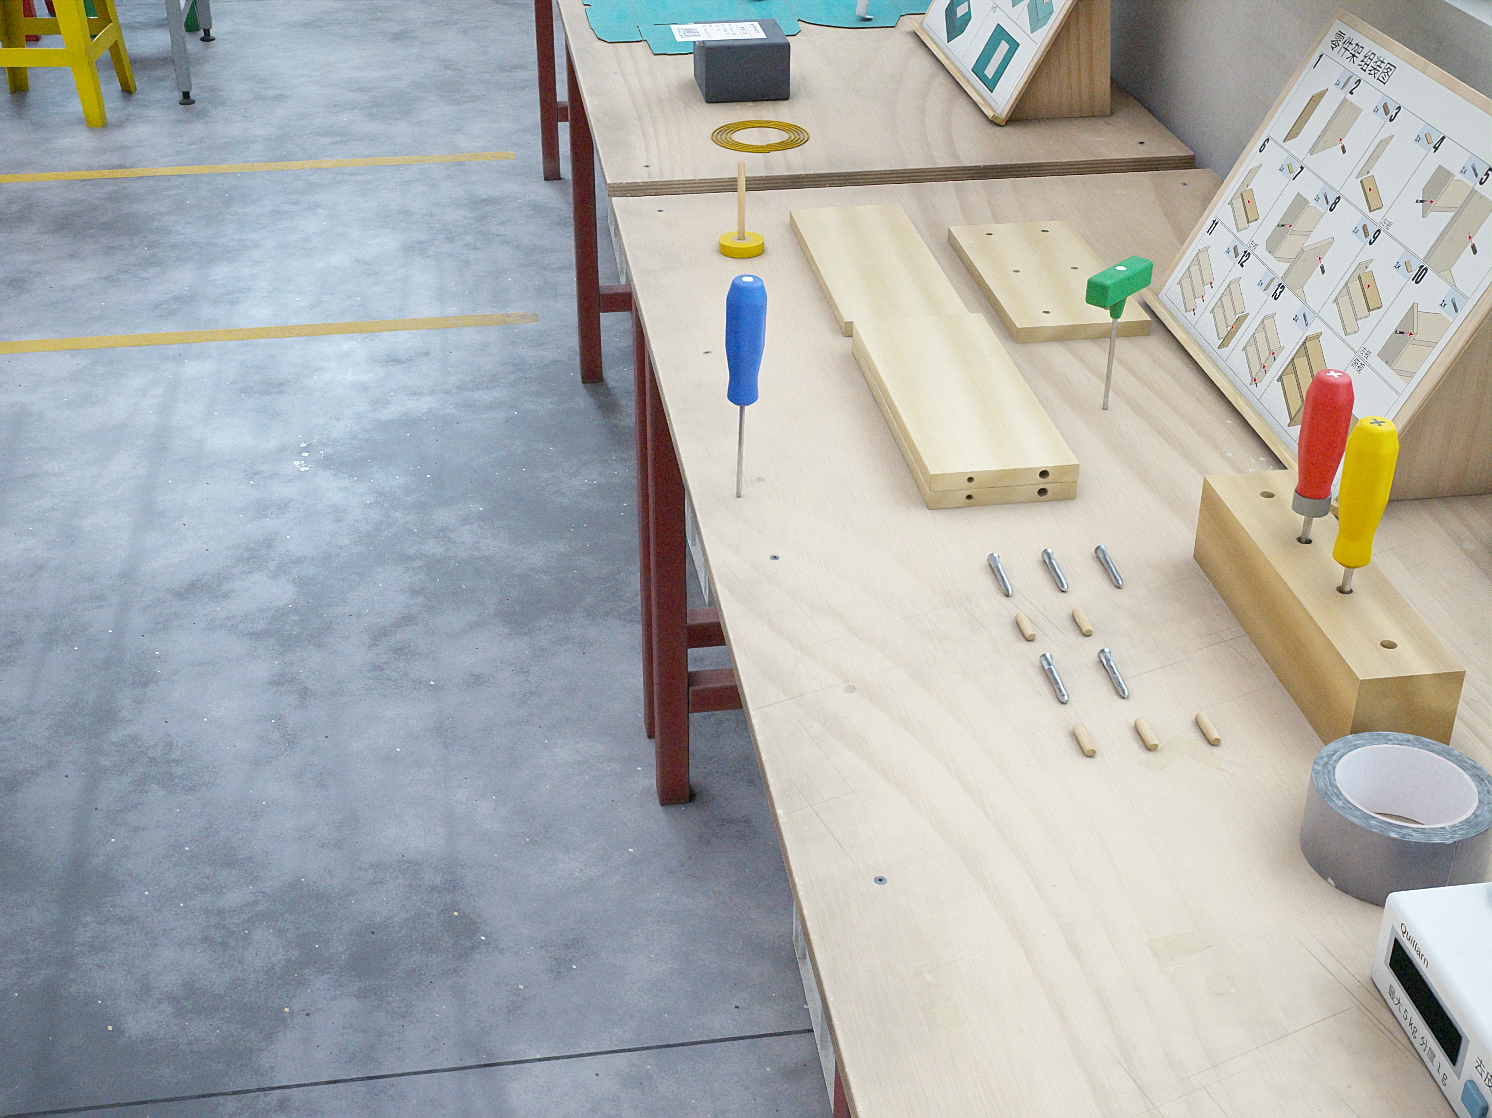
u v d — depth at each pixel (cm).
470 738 263.7
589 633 286.8
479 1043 213.7
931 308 185.0
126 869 239.5
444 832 246.0
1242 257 177.7
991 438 157.5
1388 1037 103.2
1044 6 238.7
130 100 515.1
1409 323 152.3
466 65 544.3
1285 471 144.4
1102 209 213.3
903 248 198.6
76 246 422.7
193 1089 207.7
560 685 274.9
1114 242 204.6
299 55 552.7
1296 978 107.1
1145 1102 99.1
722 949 227.1
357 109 508.7
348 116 503.5
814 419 167.7
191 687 274.2
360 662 279.9
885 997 105.7
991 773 123.4
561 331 383.2
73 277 407.2
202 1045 213.4
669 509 229.2
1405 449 152.8
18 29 513.6
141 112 506.1
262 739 263.4
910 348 173.0
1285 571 131.7
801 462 160.7
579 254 349.2
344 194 451.9
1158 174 223.5
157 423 347.3
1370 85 168.9
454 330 383.6
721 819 248.4
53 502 321.6
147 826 246.9
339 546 309.1
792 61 263.4
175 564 304.0
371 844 243.8
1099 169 228.9
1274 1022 104.1
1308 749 125.8
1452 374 150.0
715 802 251.5
